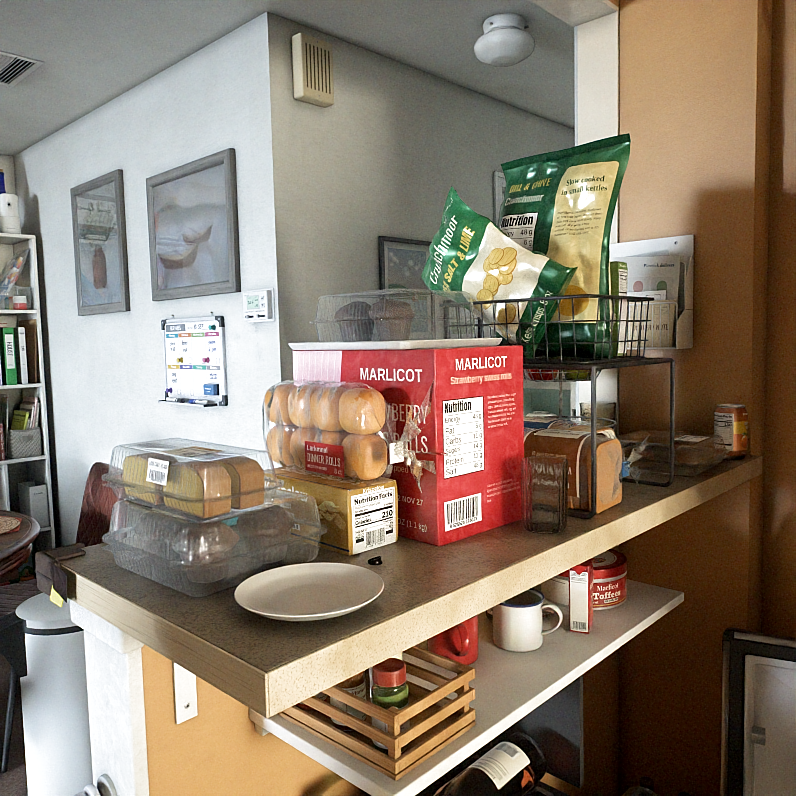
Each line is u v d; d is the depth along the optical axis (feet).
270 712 1.946
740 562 5.195
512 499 3.407
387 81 8.562
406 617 2.338
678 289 5.326
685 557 5.479
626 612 4.199
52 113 10.297
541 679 3.411
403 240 8.795
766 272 5.197
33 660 6.687
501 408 3.314
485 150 10.025
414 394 3.085
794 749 4.281
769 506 5.333
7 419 11.690
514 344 3.762
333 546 3.013
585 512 3.571
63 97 9.643
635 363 3.649
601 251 3.788
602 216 3.804
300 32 7.587
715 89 5.070
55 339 11.853
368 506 3.001
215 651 2.103
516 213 4.146
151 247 9.172
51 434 12.301
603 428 4.085
